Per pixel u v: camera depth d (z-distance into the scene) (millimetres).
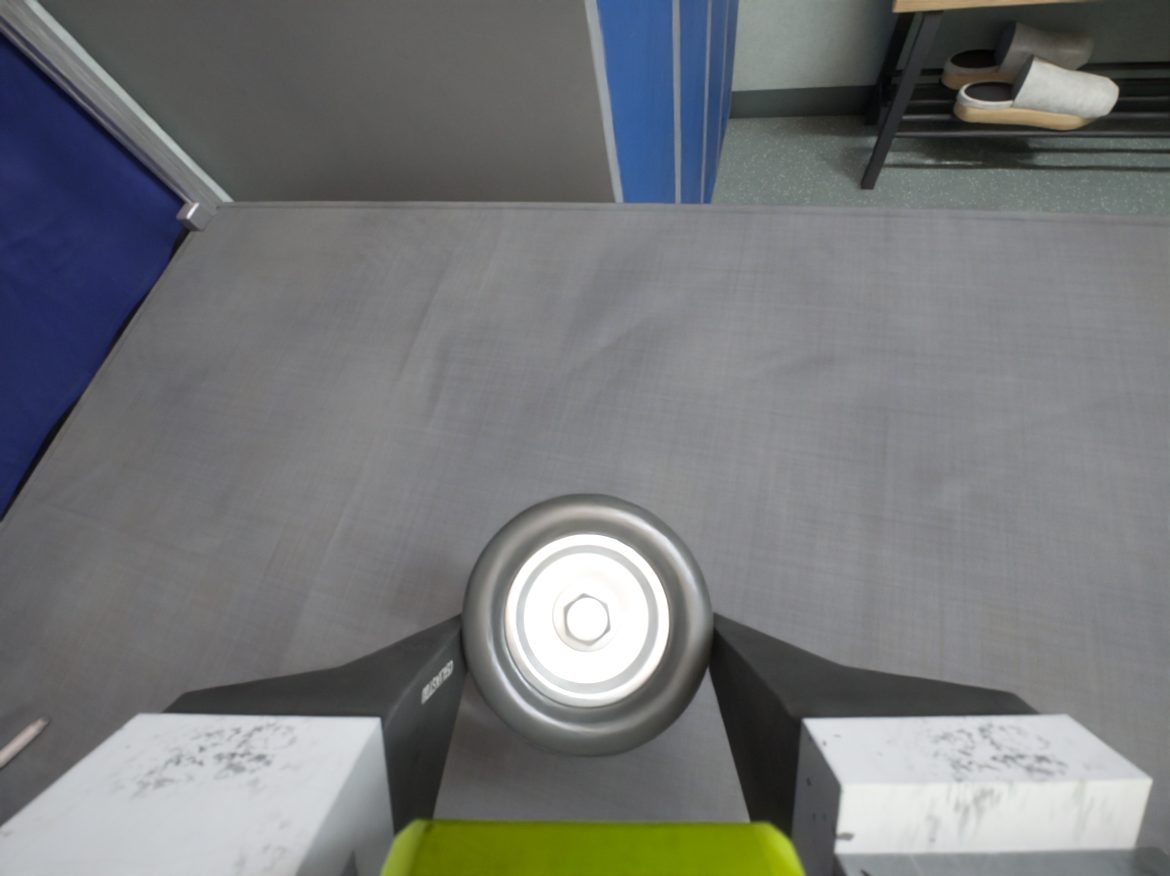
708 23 766
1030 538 221
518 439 300
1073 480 227
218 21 353
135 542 333
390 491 305
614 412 293
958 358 261
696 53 699
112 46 395
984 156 1267
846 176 1337
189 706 76
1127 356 243
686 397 287
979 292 273
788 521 248
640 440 282
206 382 381
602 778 221
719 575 245
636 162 461
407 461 311
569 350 318
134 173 429
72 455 382
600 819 215
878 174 1259
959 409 251
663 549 115
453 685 109
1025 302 265
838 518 243
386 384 340
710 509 258
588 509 117
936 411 253
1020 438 239
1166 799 178
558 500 118
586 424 294
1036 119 1072
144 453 365
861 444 255
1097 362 245
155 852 51
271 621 288
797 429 265
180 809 56
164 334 416
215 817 55
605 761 224
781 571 239
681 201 784
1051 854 57
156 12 358
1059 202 1169
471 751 237
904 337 272
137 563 326
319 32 343
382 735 71
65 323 395
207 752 64
